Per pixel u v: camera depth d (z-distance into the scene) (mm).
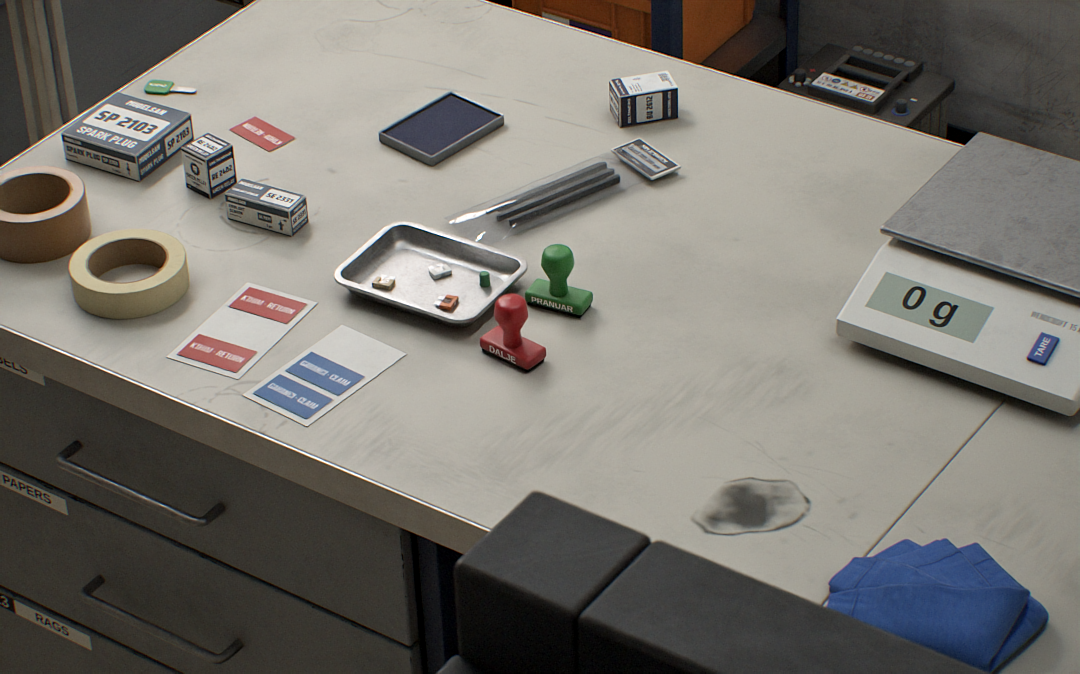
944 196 2524
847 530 2257
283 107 2856
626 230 2639
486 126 2787
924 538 2244
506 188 2710
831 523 2265
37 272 2618
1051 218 2486
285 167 2758
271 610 2553
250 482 2467
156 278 2548
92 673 2805
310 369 2468
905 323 2431
